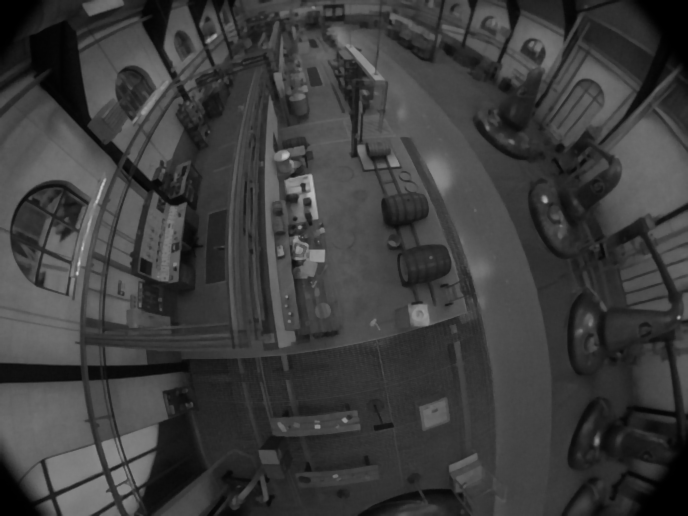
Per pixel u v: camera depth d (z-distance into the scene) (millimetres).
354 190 5172
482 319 4037
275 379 3800
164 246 3919
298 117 6325
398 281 4403
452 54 9076
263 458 2585
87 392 1135
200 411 3633
